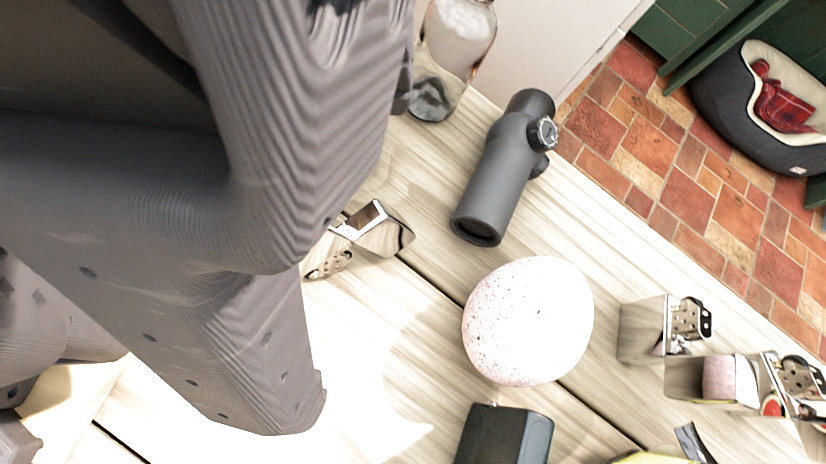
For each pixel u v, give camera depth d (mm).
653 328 214
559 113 1399
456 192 241
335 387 184
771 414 219
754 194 1559
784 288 1421
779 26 1594
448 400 196
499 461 149
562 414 211
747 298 1350
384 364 194
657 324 213
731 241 1426
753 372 165
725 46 1369
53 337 82
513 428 151
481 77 1057
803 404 212
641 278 259
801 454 247
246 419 51
